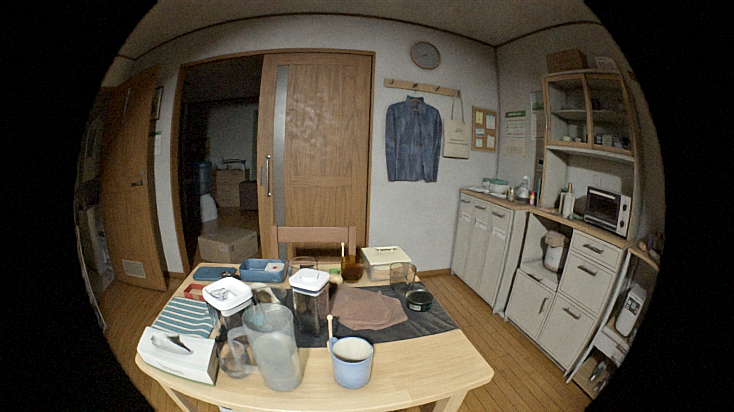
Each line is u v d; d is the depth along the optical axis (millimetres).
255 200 4335
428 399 405
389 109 1975
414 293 775
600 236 869
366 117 2027
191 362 349
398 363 511
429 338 599
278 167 1982
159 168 1701
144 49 1205
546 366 1050
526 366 1114
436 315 699
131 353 702
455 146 2142
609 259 784
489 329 1562
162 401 503
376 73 1944
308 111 1927
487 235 1881
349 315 656
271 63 1765
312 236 1237
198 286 715
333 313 669
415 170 2120
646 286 523
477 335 1513
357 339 482
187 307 598
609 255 788
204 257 2418
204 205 3786
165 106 1591
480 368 469
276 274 836
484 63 2101
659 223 462
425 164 2124
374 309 695
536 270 1385
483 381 432
